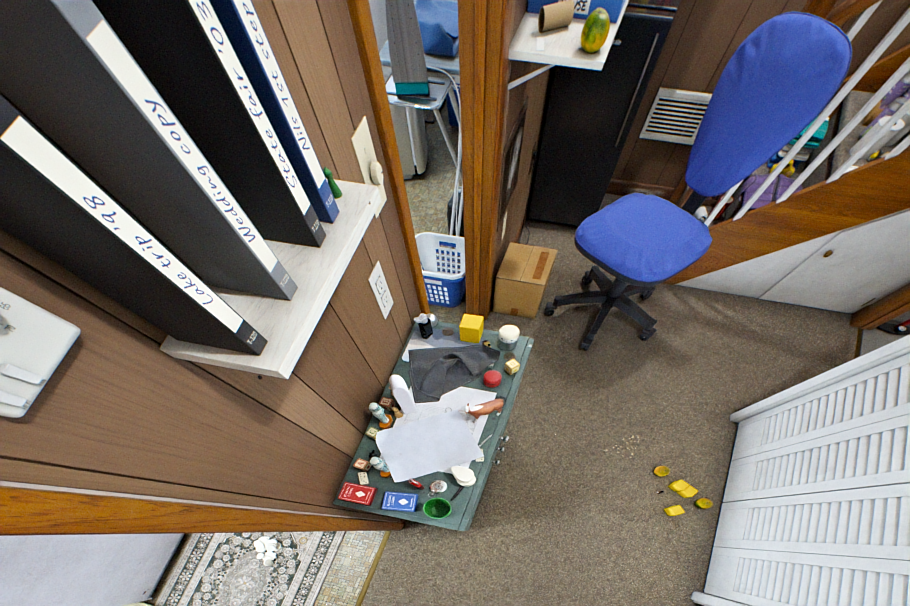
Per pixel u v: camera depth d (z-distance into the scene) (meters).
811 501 1.156
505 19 0.756
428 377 0.811
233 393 0.403
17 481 0.246
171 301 0.237
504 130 1.036
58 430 0.258
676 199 1.954
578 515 1.600
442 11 1.035
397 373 0.839
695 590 1.519
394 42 0.882
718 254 1.638
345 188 0.344
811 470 1.201
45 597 1.117
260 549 1.577
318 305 0.320
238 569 1.567
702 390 1.729
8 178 0.154
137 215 0.247
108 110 0.175
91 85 0.165
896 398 1.019
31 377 0.220
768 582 1.211
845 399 1.179
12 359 0.213
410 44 0.886
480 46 0.798
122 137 0.189
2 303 0.201
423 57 0.910
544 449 1.674
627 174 1.899
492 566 1.555
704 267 1.722
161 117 0.181
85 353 0.257
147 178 0.213
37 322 0.217
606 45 0.838
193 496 0.398
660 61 1.450
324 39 0.357
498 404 0.745
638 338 1.800
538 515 1.603
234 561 1.576
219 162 0.259
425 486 0.775
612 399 1.726
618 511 1.601
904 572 0.850
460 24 0.777
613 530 1.582
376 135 0.487
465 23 0.771
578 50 0.836
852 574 0.969
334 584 1.550
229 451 0.428
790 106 0.955
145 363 0.300
